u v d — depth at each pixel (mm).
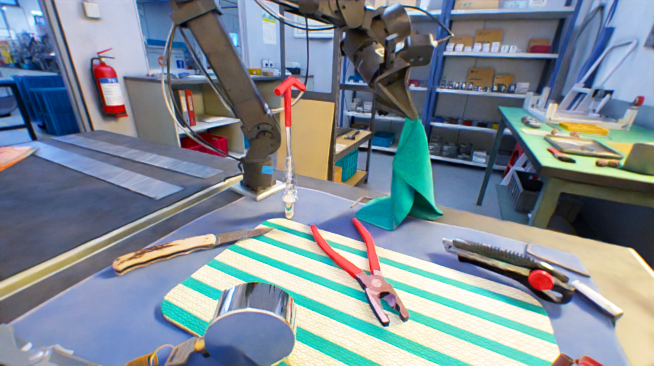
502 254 351
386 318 280
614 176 762
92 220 449
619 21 2065
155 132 2412
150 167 671
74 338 261
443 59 3359
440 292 329
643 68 1649
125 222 447
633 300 337
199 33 431
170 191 552
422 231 456
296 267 359
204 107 3113
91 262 359
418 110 3693
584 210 1944
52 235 408
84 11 2014
